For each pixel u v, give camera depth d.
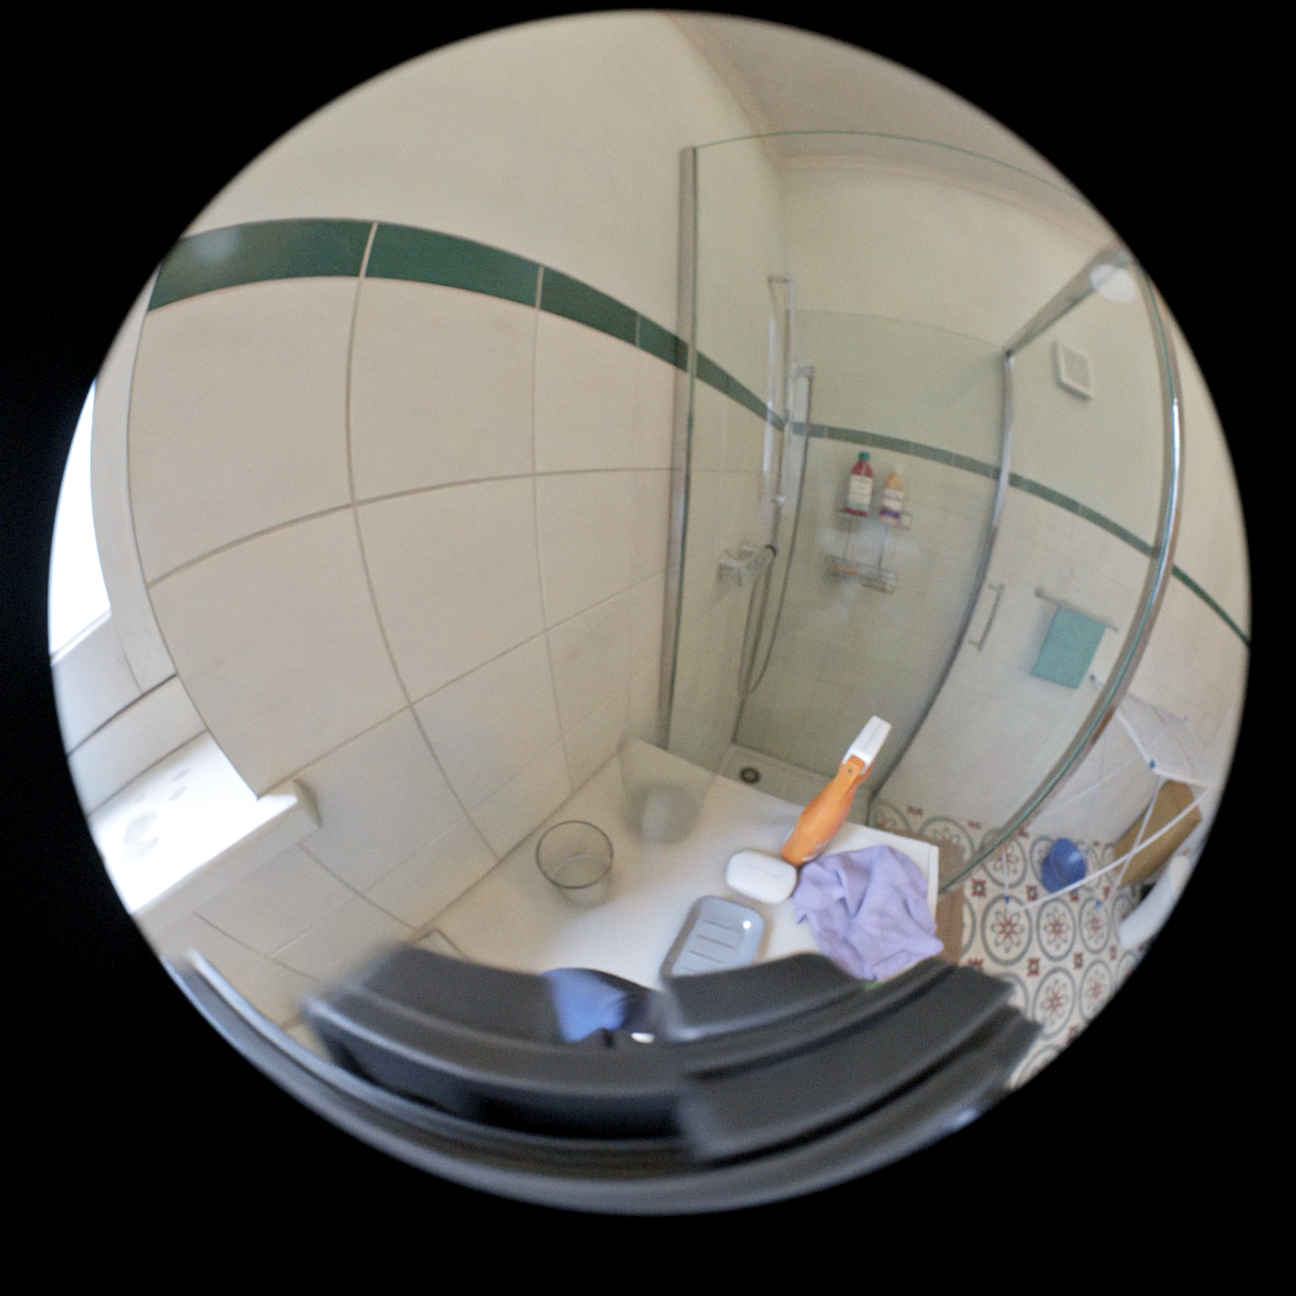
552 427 0.260
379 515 0.162
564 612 0.343
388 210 0.060
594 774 0.476
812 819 0.305
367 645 0.173
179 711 0.082
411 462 0.170
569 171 0.127
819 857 0.336
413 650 0.206
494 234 0.130
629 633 0.468
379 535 0.166
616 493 0.363
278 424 0.086
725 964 0.219
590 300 0.234
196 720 0.099
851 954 0.203
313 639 0.138
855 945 0.205
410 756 0.213
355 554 0.154
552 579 0.316
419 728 0.220
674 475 0.448
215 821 0.059
